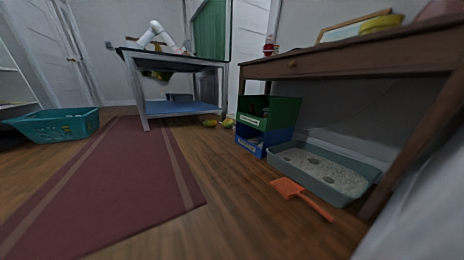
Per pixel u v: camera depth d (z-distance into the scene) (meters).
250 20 1.721
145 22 2.455
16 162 0.747
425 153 0.518
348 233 0.422
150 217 0.451
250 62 0.780
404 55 0.328
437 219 0.105
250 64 0.806
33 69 1.110
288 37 0.897
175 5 2.571
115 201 0.512
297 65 0.561
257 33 1.835
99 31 2.221
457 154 0.264
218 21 1.446
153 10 2.446
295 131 0.990
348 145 0.726
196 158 0.832
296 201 0.536
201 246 0.378
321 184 0.527
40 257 0.342
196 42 2.073
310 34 0.780
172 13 2.595
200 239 0.395
